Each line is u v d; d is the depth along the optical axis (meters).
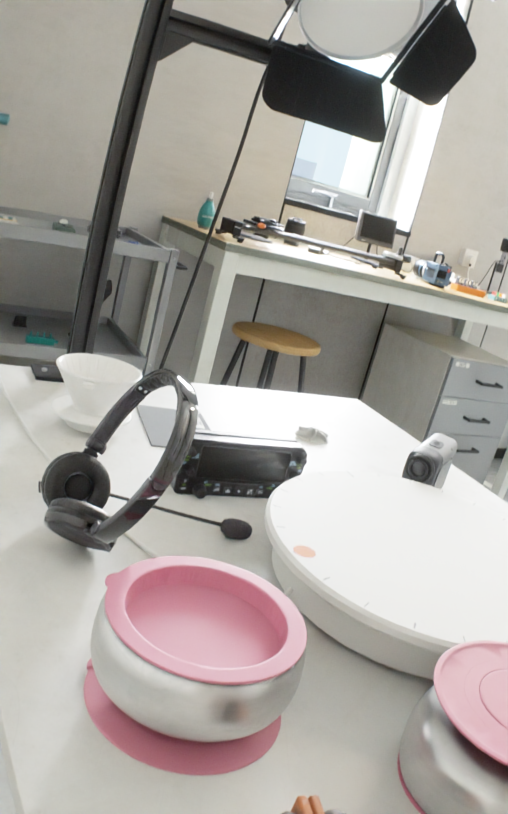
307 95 0.824
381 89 0.876
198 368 1.989
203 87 2.242
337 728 0.405
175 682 0.322
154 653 0.331
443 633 0.444
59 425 0.754
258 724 0.342
